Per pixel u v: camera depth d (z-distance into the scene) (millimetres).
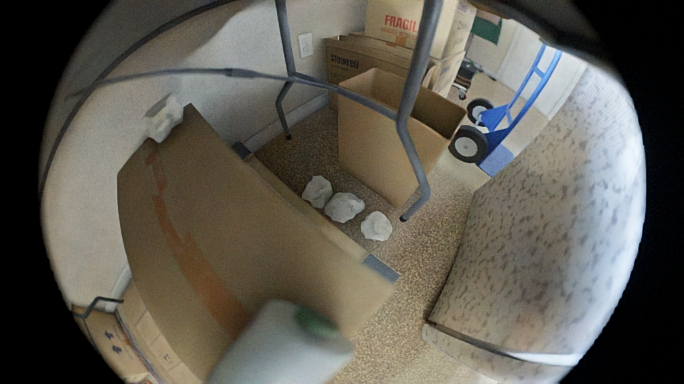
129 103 240
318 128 881
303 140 841
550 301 105
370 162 578
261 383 59
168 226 194
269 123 780
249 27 386
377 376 351
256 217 209
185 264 170
